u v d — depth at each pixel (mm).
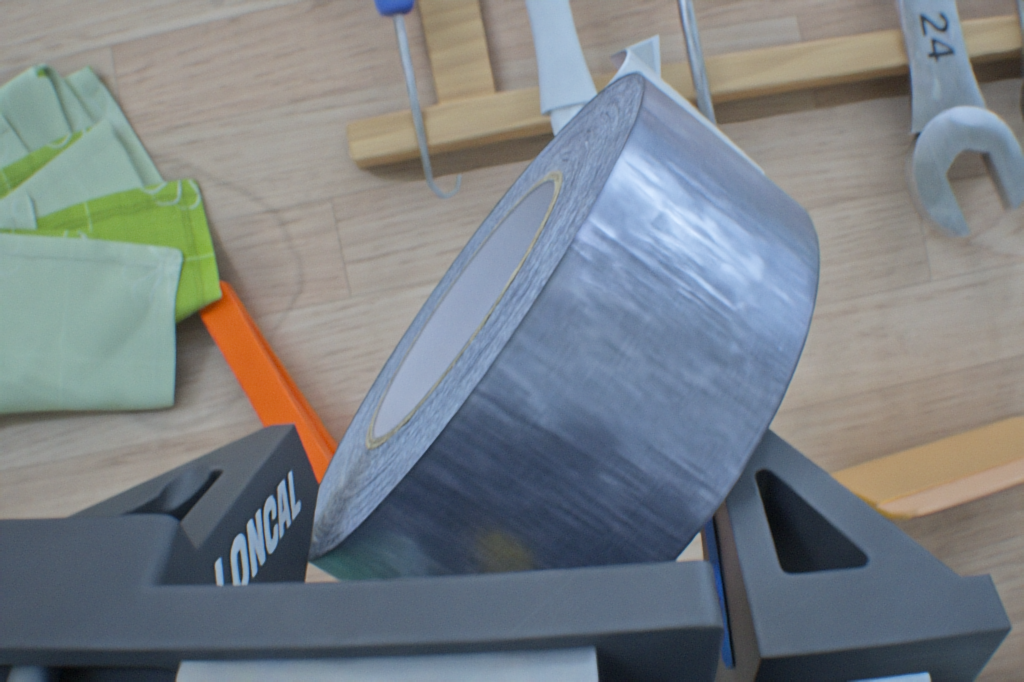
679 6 320
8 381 318
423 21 337
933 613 99
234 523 104
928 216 336
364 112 345
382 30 344
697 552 360
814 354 361
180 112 340
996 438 343
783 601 102
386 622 77
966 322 365
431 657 77
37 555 84
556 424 104
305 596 79
